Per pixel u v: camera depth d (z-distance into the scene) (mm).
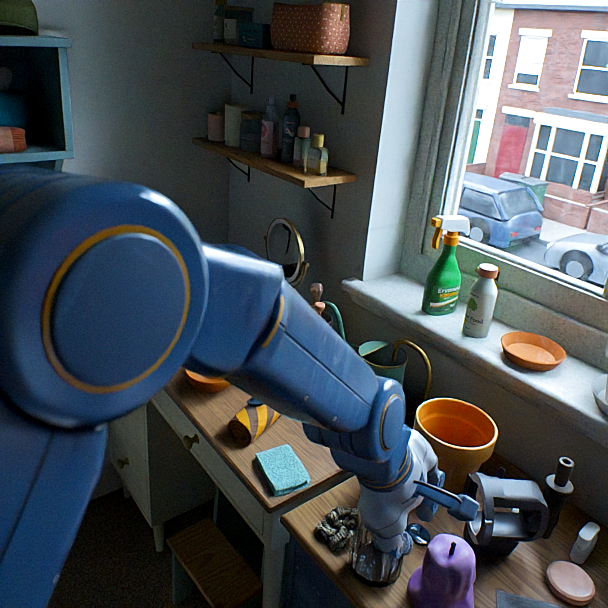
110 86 1478
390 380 460
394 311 1247
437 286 1195
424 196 1336
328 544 879
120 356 209
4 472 190
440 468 960
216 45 1421
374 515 529
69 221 186
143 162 1606
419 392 1284
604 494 964
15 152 1152
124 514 1830
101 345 201
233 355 283
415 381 1288
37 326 183
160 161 1636
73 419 202
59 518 211
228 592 1342
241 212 1779
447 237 1175
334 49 1187
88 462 218
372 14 1197
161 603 1548
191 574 1382
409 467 521
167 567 1659
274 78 1514
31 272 178
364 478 514
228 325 276
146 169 1618
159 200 215
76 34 1384
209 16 1579
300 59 1167
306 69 1402
